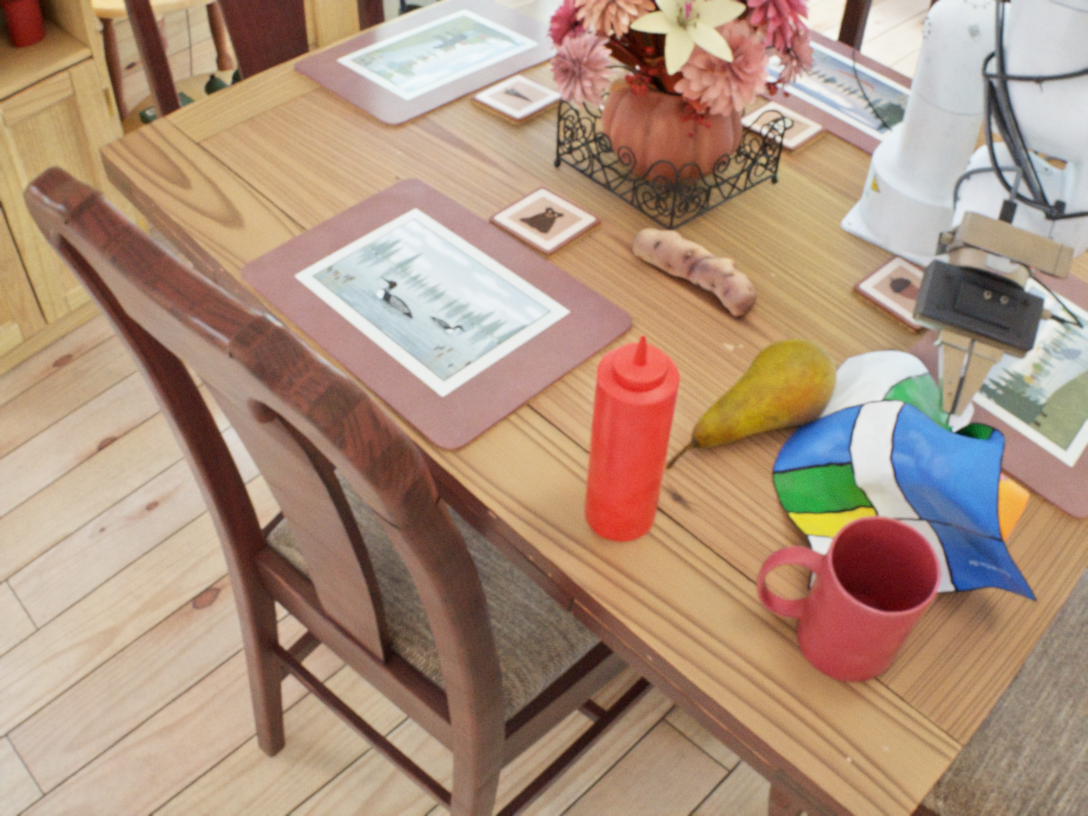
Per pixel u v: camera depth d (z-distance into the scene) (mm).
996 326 746
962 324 751
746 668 689
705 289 964
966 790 903
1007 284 748
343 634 1038
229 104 1198
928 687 675
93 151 1766
